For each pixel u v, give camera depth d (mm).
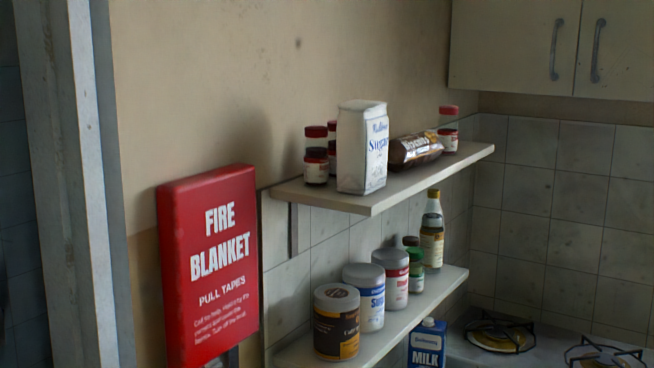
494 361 1661
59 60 755
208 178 914
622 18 1441
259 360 1154
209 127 956
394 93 1469
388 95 1444
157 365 932
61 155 786
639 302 1832
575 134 1830
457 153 1374
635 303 1838
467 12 1627
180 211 870
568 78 1530
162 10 847
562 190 1882
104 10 780
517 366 1638
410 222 1632
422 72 1586
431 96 1655
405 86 1514
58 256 820
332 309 1121
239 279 1003
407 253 1360
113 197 846
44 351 2630
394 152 1175
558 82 1544
